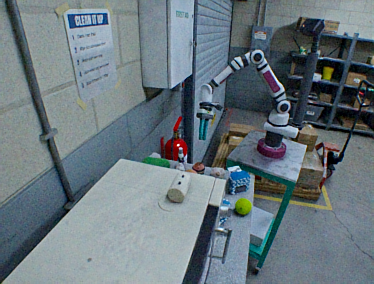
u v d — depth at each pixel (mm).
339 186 2391
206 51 1992
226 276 639
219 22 2371
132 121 1007
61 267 378
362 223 1899
